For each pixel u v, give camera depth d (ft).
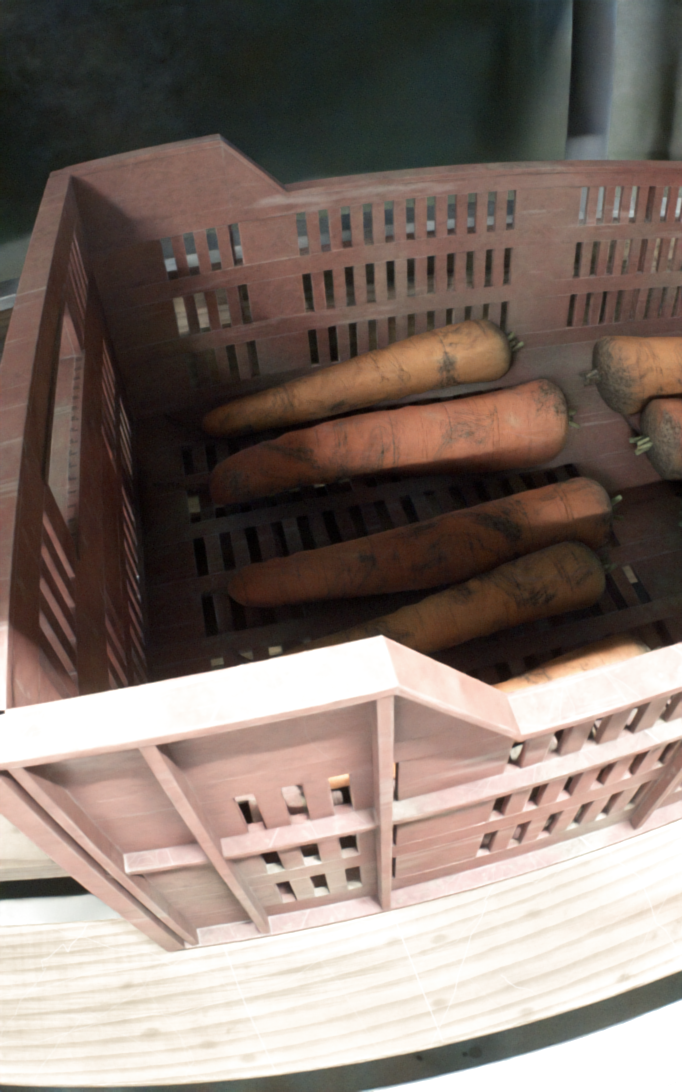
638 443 1.213
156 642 1.092
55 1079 0.722
